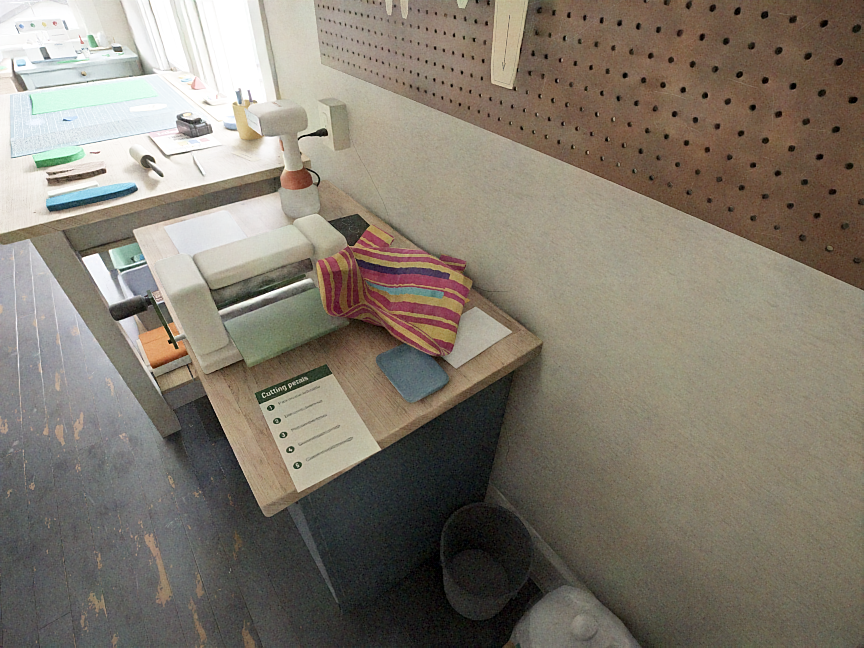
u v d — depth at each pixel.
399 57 0.845
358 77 0.990
